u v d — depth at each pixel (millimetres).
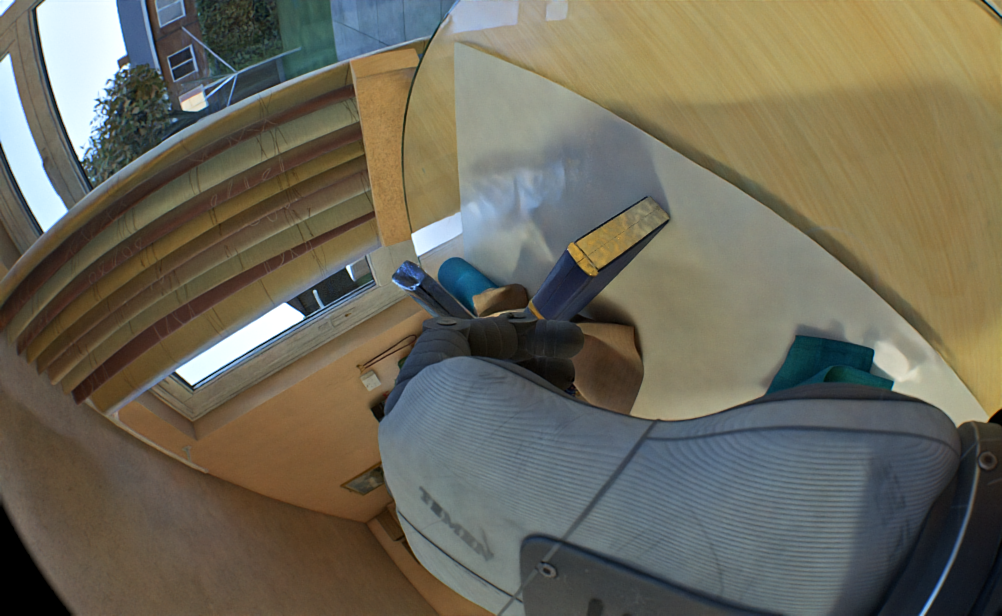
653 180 266
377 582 2428
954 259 115
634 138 261
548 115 318
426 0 1666
